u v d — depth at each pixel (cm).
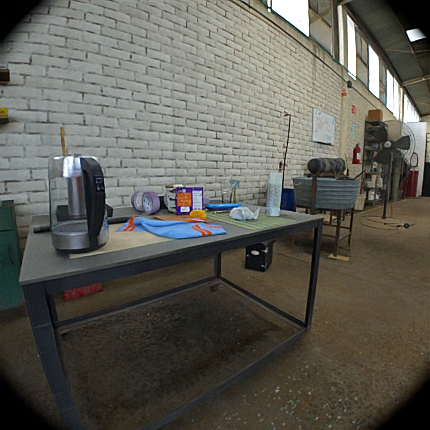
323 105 432.6
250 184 322.3
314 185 243.8
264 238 87.4
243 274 209.2
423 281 185.4
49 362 47.9
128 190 212.4
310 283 119.6
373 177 711.3
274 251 269.4
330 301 163.8
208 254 72.2
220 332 132.8
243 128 299.5
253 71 297.5
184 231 75.4
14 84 144.0
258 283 192.6
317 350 116.6
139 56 200.1
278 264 232.0
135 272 58.7
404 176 800.8
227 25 259.3
